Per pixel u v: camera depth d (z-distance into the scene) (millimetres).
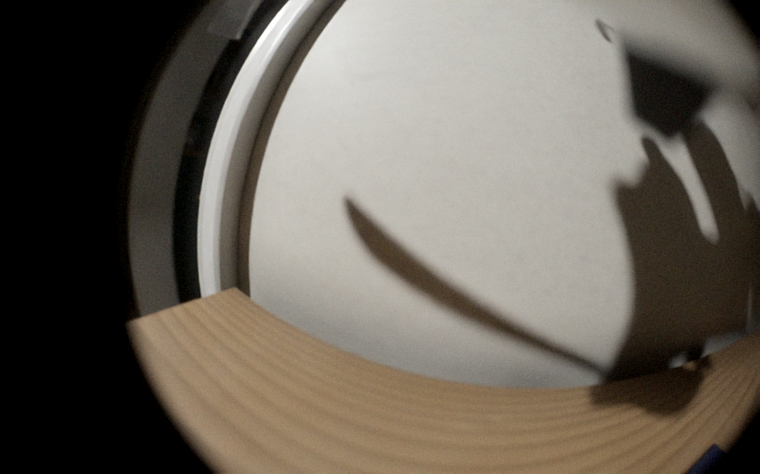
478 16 99
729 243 110
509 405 74
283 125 100
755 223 112
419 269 105
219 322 51
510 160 104
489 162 103
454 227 104
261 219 102
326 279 104
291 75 98
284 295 104
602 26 100
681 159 105
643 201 106
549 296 106
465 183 104
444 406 68
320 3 84
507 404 75
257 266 103
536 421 63
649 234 107
